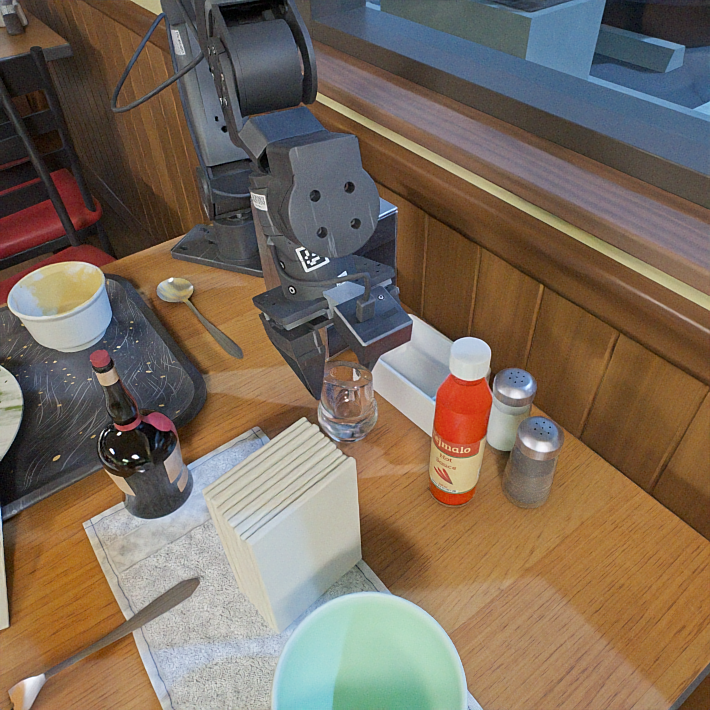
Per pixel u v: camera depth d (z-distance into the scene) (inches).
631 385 22.53
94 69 65.62
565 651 16.91
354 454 22.04
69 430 23.17
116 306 28.37
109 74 61.67
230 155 25.84
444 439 17.92
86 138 85.88
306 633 14.70
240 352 26.05
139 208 77.77
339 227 14.66
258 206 17.33
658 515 19.84
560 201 20.97
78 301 27.84
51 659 17.23
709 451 20.95
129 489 19.04
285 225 14.65
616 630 17.27
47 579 18.97
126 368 25.52
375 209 14.83
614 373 22.96
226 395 24.36
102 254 50.37
